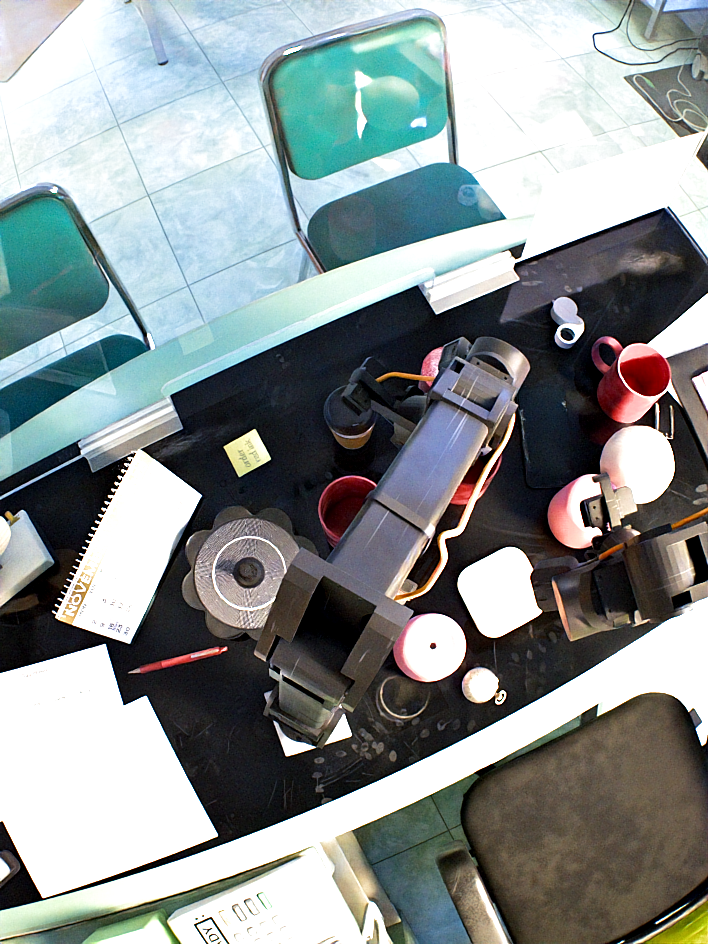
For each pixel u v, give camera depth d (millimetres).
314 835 799
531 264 1008
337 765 818
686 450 912
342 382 964
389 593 449
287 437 945
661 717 1093
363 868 1356
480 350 656
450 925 1373
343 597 453
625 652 846
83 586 758
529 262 1009
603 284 994
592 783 1066
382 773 813
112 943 695
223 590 847
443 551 486
